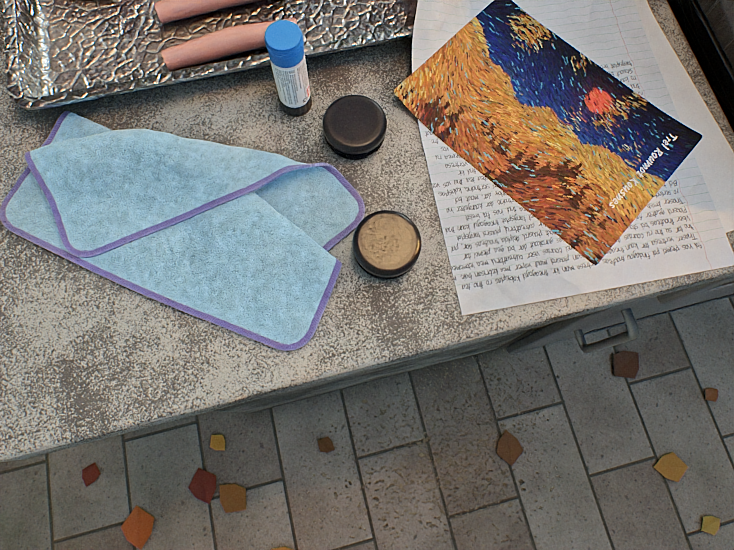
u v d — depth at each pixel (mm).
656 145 494
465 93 502
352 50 518
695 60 527
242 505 1193
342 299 443
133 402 413
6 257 445
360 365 428
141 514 1182
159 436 1235
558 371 1309
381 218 439
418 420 1264
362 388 1282
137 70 500
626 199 476
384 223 438
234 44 490
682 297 594
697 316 1361
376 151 480
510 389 1292
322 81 506
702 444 1267
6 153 473
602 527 1206
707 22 529
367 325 437
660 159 489
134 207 457
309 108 493
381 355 430
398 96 490
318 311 437
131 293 439
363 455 1236
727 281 535
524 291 448
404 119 496
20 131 480
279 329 431
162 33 513
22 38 483
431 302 444
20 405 410
